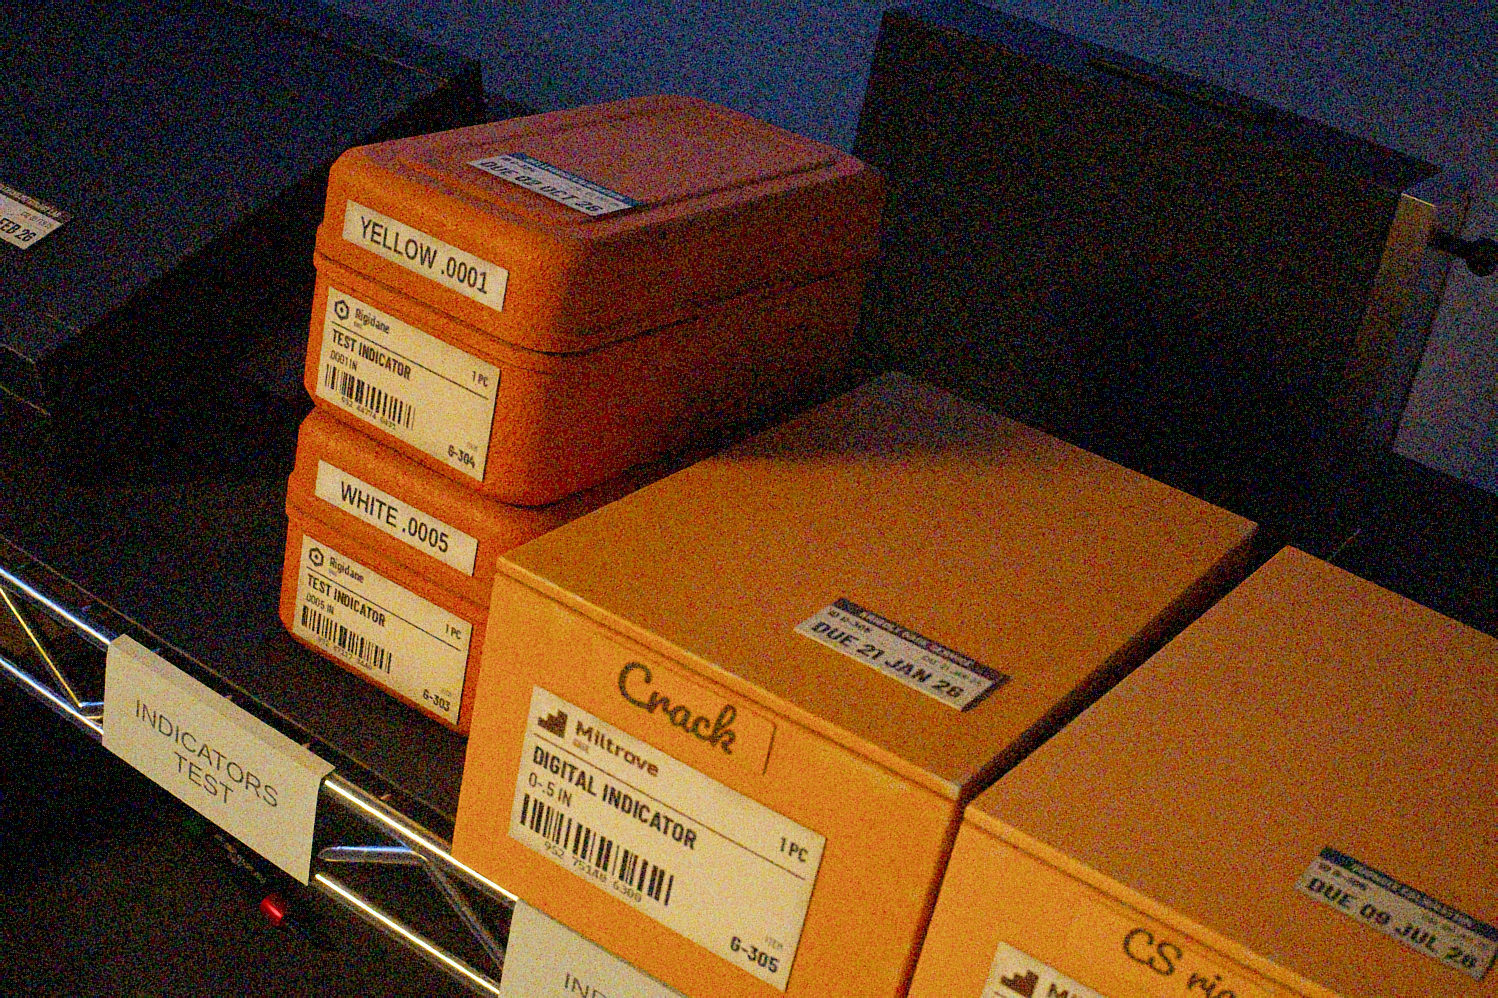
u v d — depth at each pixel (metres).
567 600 0.385
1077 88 0.627
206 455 0.560
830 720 0.362
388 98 0.589
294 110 0.588
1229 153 0.606
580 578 0.390
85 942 0.707
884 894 0.365
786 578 0.407
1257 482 0.629
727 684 0.371
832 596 0.404
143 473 0.544
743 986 0.388
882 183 0.508
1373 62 1.004
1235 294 0.617
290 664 0.475
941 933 0.358
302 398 0.605
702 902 0.388
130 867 0.751
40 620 0.766
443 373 0.434
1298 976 0.320
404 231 0.430
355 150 0.446
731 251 0.458
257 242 0.554
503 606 0.394
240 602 0.495
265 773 0.451
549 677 0.393
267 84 0.599
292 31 0.622
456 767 0.452
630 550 0.405
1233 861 0.347
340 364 0.451
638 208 0.443
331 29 0.619
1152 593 0.433
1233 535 0.469
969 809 0.348
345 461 0.455
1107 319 0.643
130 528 0.516
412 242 0.429
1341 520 0.633
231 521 0.530
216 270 0.545
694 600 0.391
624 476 0.465
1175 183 0.618
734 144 0.503
